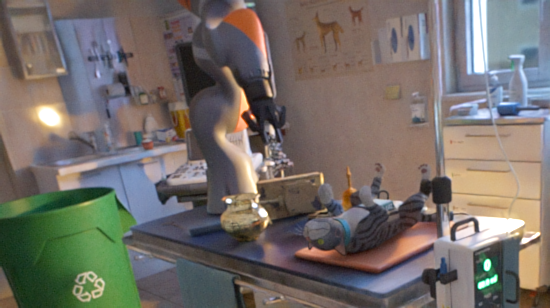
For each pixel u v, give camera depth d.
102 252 2.754
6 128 3.656
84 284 2.719
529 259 2.720
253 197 1.765
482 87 3.261
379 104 3.726
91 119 4.001
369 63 3.661
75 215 2.599
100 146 4.081
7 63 3.592
